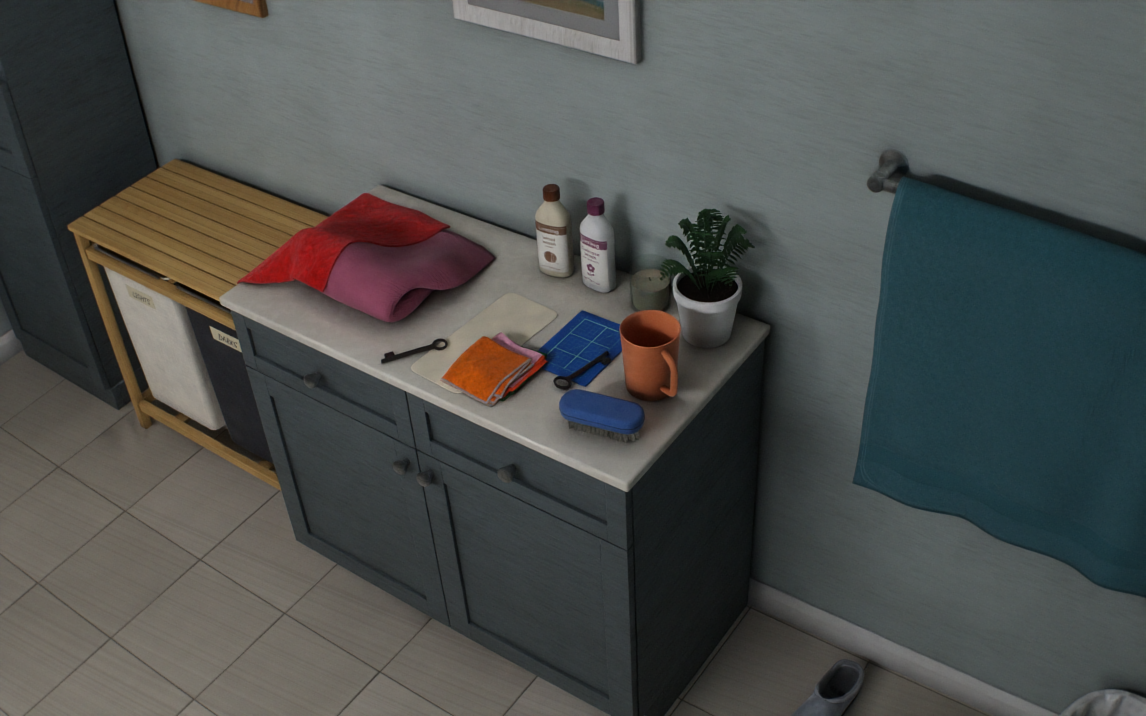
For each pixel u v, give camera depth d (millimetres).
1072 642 2379
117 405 3503
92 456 3367
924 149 1968
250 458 3343
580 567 2310
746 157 2188
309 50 2709
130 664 2807
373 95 2671
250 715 2694
